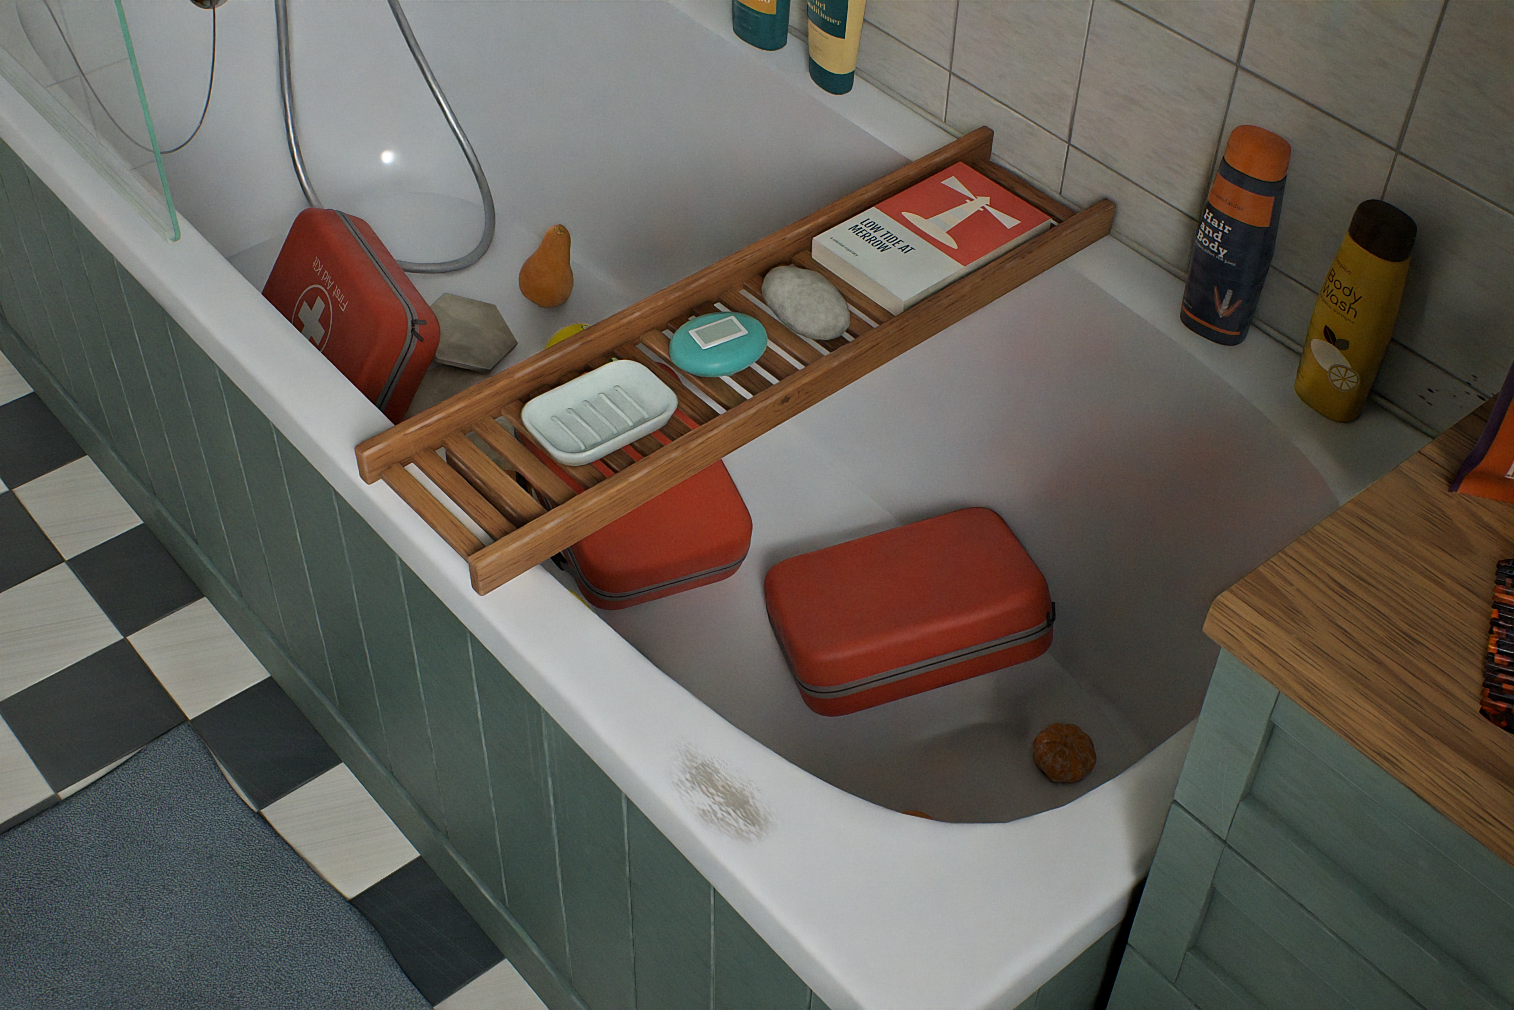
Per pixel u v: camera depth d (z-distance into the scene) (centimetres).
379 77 228.9
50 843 177.9
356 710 174.5
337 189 232.3
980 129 166.7
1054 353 165.3
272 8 217.1
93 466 216.9
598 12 200.2
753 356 143.4
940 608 167.3
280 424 145.9
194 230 159.6
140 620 199.9
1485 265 132.6
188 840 178.7
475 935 172.7
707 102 191.7
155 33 209.0
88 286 180.6
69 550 207.1
